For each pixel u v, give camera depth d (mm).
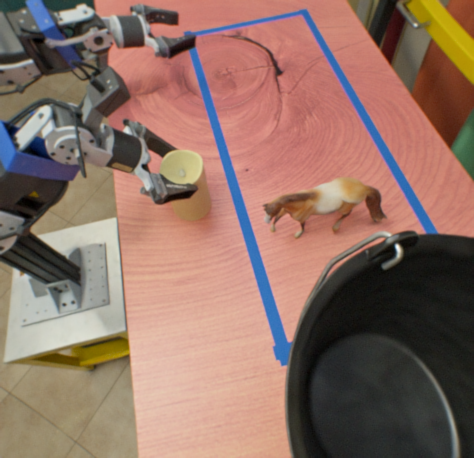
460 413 459
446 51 777
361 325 490
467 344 414
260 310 554
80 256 975
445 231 605
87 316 902
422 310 420
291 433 250
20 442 1195
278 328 539
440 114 1209
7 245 440
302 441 251
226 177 682
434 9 805
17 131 414
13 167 380
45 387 1264
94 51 648
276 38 882
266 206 477
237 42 882
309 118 747
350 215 629
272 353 522
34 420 1219
